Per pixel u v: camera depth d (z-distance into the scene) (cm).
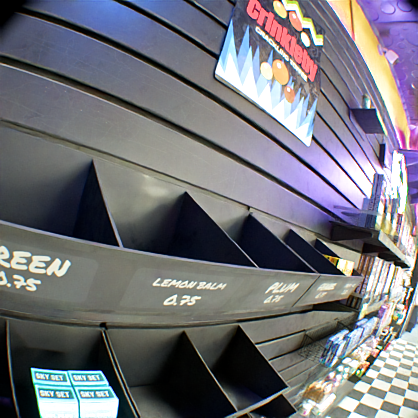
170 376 41.6
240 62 40.8
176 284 20.4
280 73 48.2
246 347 48.7
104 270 16.0
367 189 95.4
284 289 31.5
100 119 28.4
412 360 326.3
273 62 46.4
